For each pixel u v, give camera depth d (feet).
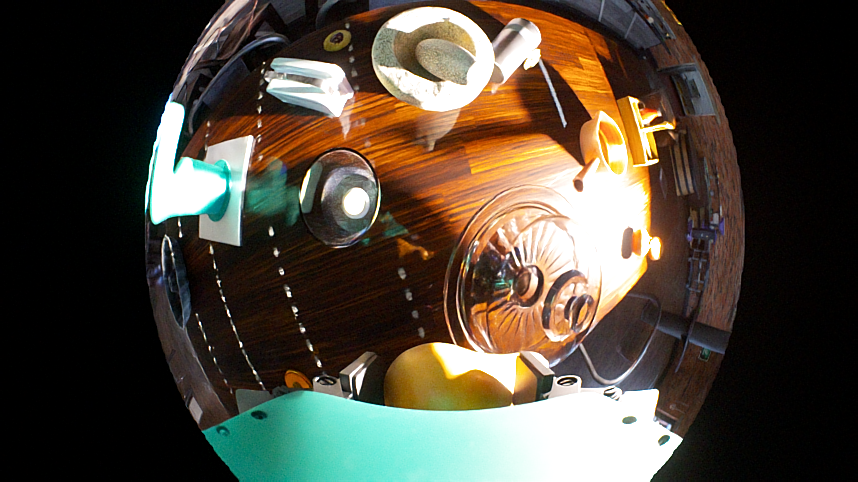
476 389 0.321
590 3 4.013
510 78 1.476
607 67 1.758
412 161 1.368
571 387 0.216
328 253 1.288
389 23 0.926
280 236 1.208
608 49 1.788
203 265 0.990
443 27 1.047
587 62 1.668
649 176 1.970
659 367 8.884
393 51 0.947
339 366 1.324
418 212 1.392
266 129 1.125
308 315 1.269
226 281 1.083
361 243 1.330
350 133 1.277
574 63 1.621
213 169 0.812
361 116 1.283
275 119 1.138
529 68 1.509
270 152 1.152
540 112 1.540
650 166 1.981
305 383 1.227
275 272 1.206
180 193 0.410
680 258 7.939
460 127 1.418
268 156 1.150
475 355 0.405
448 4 1.337
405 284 1.397
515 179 1.514
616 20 4.391
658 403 7.663
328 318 1.301
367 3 2.189
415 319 1.420
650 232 2.002
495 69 1.272
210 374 0.915
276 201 1.189
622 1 2.618
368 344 1.364
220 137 0.984
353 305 1.335
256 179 1.136
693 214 7.830
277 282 1.211
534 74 1.520
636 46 5.937
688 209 8.264
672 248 7.257
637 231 1.722
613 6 3.410
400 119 1.337
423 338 1.438
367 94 1.280
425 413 0.168
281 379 1.214
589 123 1.511
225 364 1.034
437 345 0.394
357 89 1.262
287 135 1.175
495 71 1.291
